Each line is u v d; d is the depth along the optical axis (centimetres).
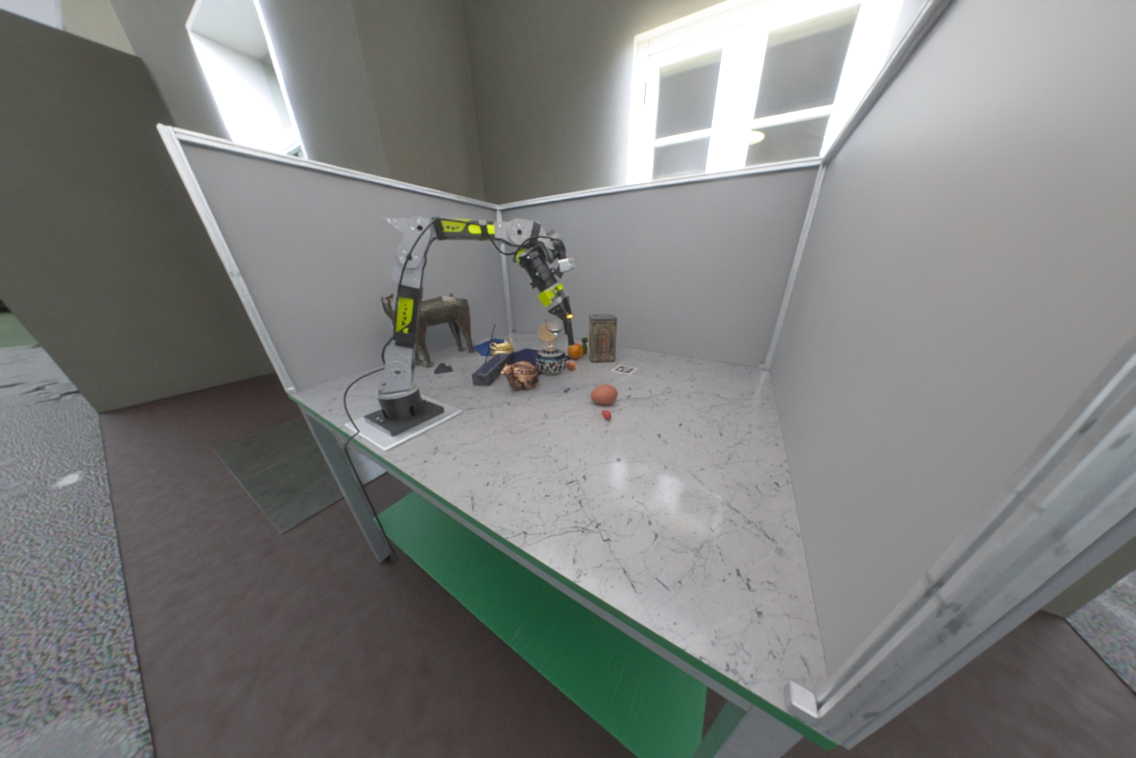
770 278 95.6
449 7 118.2
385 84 104.1
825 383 43.9
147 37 174.7
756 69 89.9
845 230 50.4
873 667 17.5
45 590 108.7
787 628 28.6
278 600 108.0
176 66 169.3
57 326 228.4
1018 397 14.6
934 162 27.0
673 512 43.3
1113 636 93.5
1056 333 13.5
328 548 129.5
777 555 36.3
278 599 108.3
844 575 26.6
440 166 129.8
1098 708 78.0
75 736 73.6
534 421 69.7
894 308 28.8
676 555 36.6
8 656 89.1
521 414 73.1
